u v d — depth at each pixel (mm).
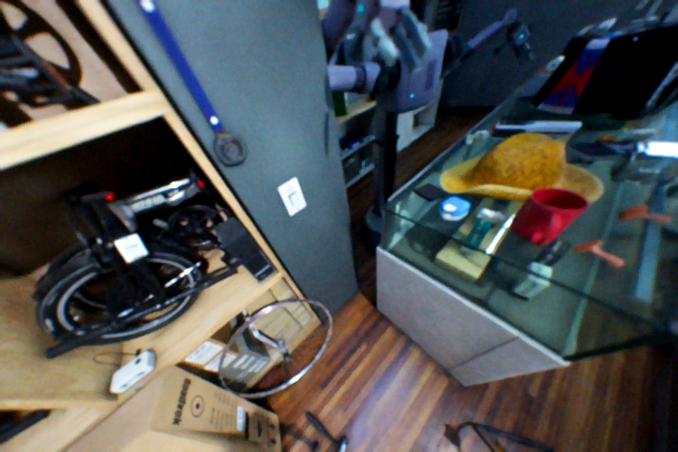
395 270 786
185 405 607
